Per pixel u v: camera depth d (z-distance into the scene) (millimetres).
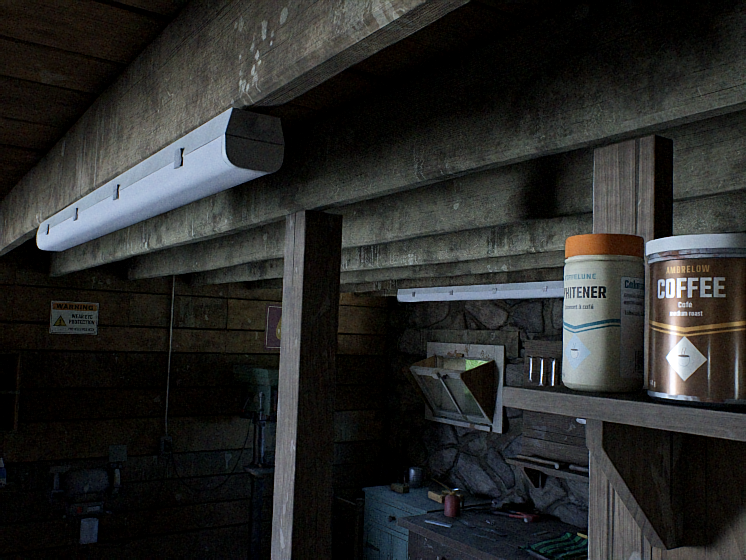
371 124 1310
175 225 2191
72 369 3987
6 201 2465
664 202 849
